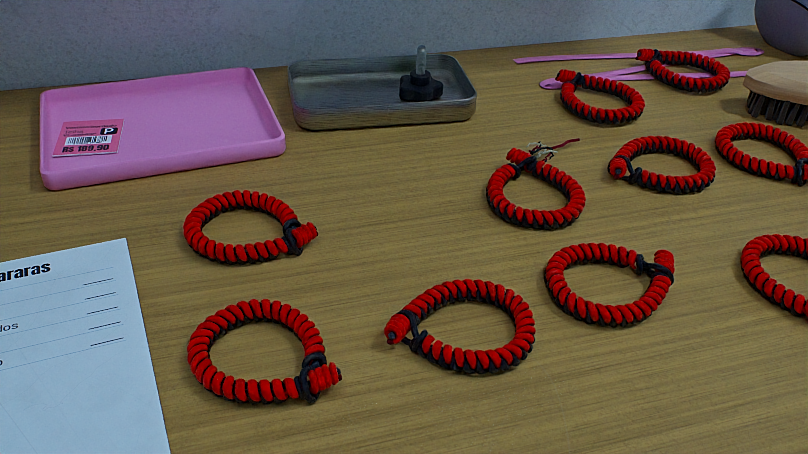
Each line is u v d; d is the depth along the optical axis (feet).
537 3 2.449
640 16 2.594
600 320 1.435
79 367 1.297
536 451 1.215
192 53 2.213
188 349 1.315
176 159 1.786
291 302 1.469
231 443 1.202
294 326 1.371
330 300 1.478
